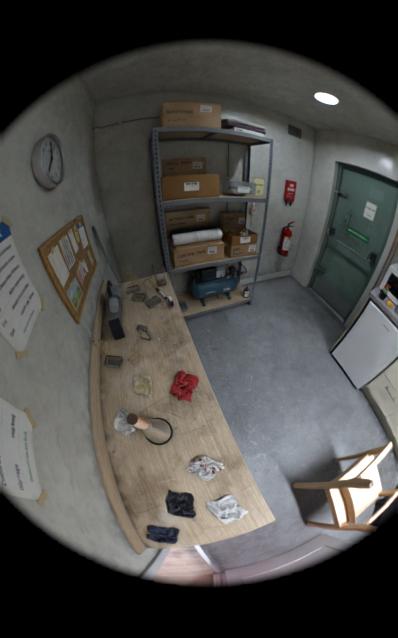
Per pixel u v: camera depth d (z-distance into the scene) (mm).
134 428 495
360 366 1206
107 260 1124
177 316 900
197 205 1555
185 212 1464
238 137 954
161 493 325
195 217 1535
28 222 267
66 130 263
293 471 847
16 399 161
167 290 1060
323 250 2039
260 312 2136
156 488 337
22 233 248
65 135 282
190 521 245
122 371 663
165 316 900
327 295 2231
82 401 445
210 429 510
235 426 1198
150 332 822
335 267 1951
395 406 735
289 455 961
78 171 585
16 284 240
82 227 728
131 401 571
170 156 1107
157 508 276
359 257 1520
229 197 1210
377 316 981
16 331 225
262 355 1690
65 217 530
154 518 240
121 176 1082
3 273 185
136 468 384
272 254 2355
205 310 2022
